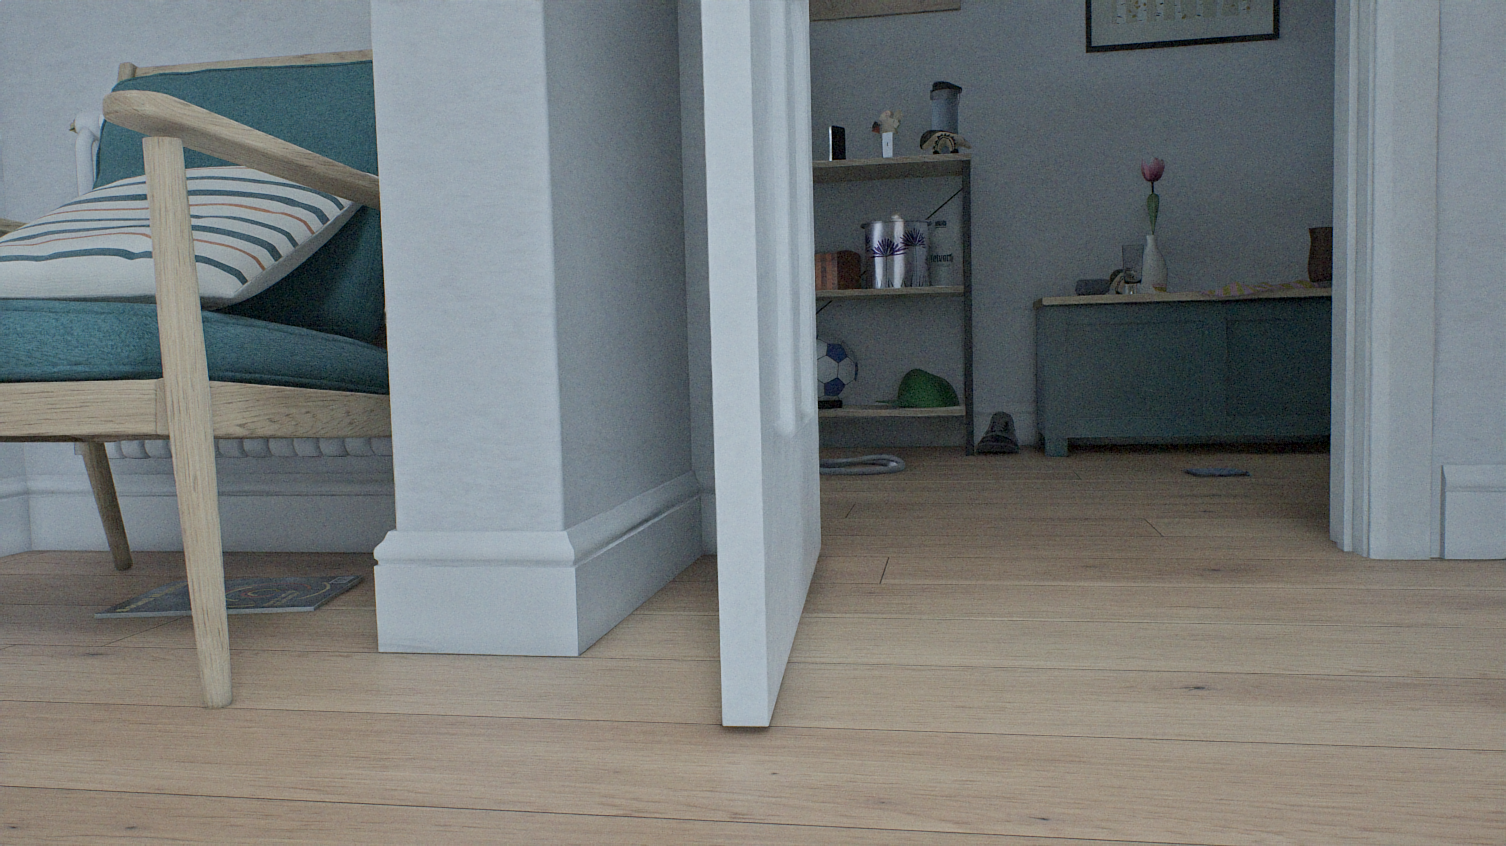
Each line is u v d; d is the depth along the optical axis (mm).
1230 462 2930
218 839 774
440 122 1215
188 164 1602
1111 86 3452
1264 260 3413
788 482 1196
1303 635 1226
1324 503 2177
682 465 1754
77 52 1951
